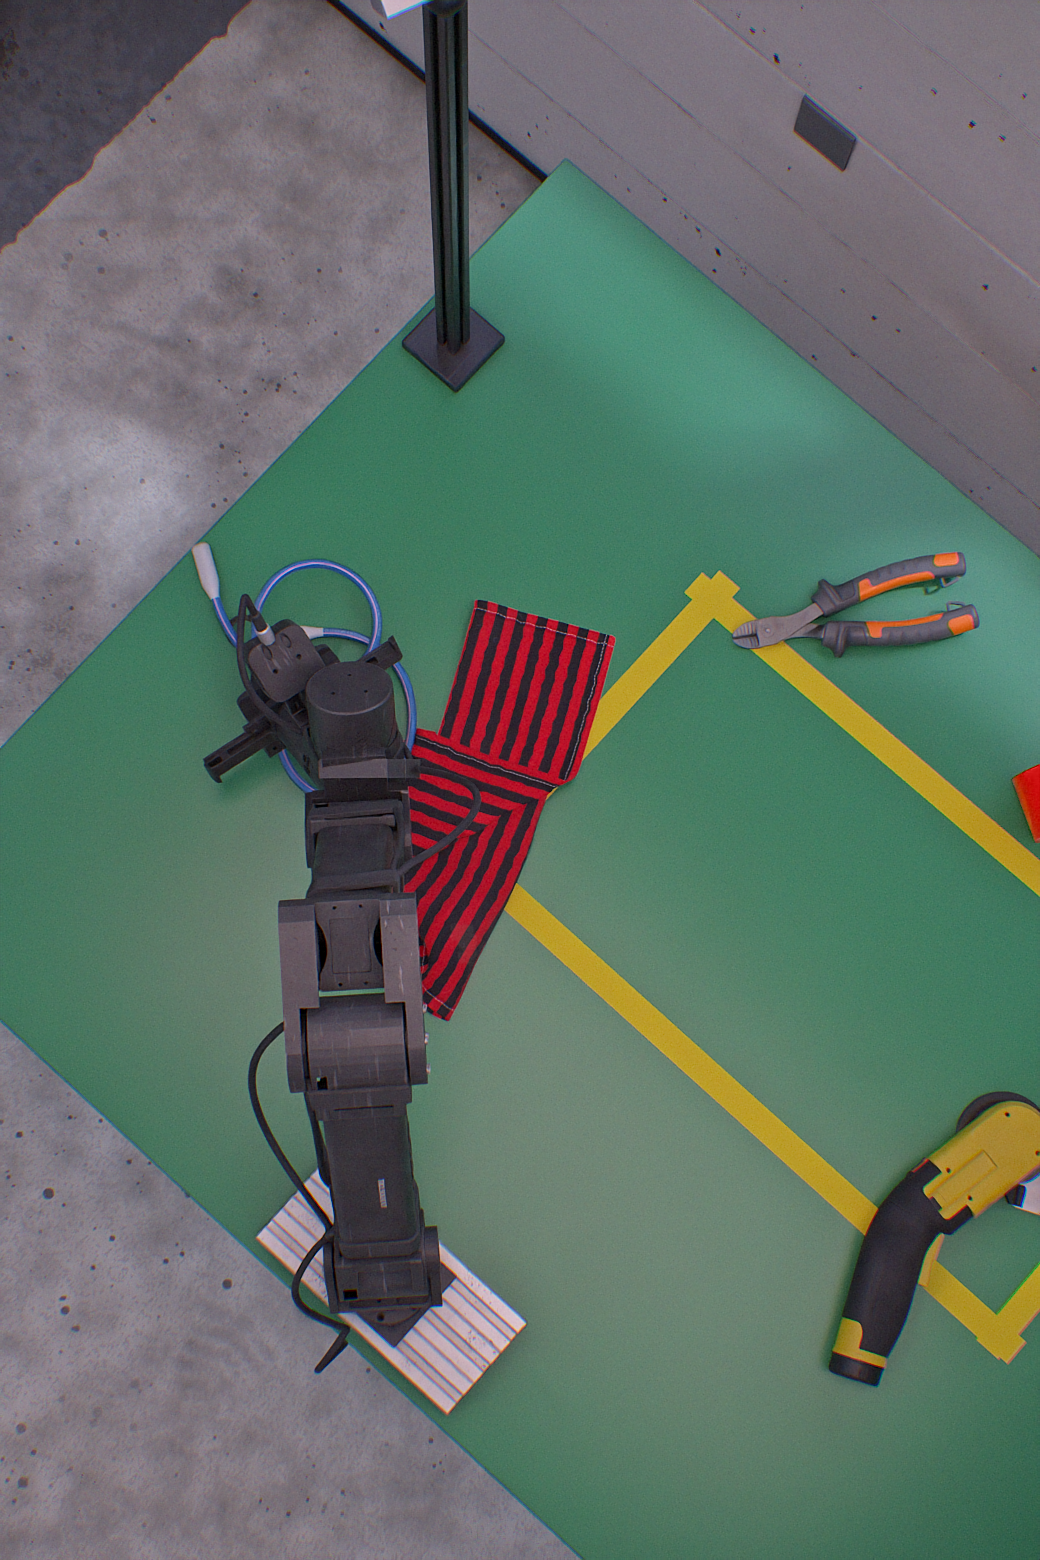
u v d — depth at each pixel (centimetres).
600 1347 183.5
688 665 193.1
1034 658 193.6
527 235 199.3
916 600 194.3
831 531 195.2
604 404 196.8
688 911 189.5
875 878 190.2
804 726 192.3
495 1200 185.4
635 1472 181.9
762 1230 185.2
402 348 197.4
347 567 192.3
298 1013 148.0
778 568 194.6
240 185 277.7
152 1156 185.6
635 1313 184.0
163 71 280.0
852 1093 187.2
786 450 196.4
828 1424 182.7
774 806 191.1
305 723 179.7
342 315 275.1
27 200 277.0
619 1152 186.1
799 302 252.9
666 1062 187.4
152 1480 252.0
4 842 189.8
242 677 173.3
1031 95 188.0
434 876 188.8
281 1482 252.2
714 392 197.1
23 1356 254.1
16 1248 256.1
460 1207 185.2
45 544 269.8
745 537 195.0
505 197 277.9
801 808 191.1
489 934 187.8
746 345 197.9
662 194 256.1
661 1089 187.0
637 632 193.5
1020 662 193.5
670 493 195.6
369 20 277.8
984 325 225.9
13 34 280.6
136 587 269.1
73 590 268.9
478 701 191.9
